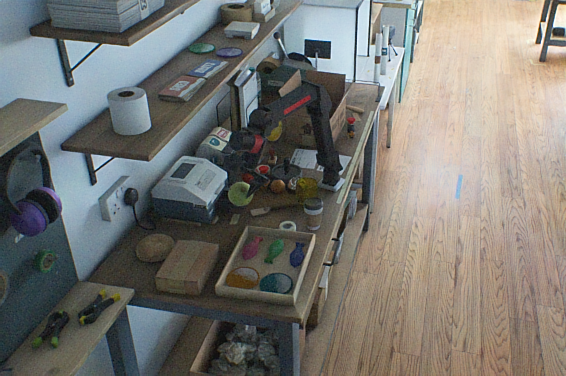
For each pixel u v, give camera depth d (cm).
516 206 372.4
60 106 140.2
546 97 516.4
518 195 383.2
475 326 284.9
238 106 254.4
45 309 159.9
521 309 295.4
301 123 247.0
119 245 192.8
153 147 160.0
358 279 311.5
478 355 270.0
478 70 569.3
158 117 175.7
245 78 254.4
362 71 363.0
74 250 174.0
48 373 145.1
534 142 445.5
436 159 421.5
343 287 277.4
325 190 222.3
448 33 663.9
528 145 441.3
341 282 280.3
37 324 157.5
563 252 334.3
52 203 141.9
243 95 248.3
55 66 155.8
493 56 602.3
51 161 158.8
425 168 410.5
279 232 194.9
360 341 275.4
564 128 465.9
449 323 286.2
